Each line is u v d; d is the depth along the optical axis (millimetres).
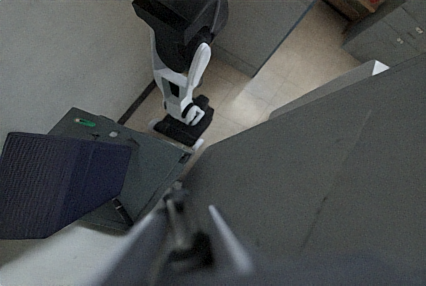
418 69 87
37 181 160
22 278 201
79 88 651
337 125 114
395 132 77
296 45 1606
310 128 141
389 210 61
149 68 1006
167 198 62
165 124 1048
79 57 571
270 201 126
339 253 66
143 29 755
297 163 126
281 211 109
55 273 222
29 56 446
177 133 1080
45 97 555
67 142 172
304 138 140
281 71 1548
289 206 105
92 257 270
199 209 294
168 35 256
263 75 1492
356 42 1653
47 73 513
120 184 317
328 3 1722
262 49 1093
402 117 78
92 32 556
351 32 1755
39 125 600
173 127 1074
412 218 54
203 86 1334
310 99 953
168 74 415
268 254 96
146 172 354
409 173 63
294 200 105
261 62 1217
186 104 594
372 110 97
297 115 183
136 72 915
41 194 161
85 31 533
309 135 136
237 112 1409
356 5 1651
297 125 168
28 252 236
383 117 87
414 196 57
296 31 1612
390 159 71
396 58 1654
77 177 187
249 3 835
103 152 230
